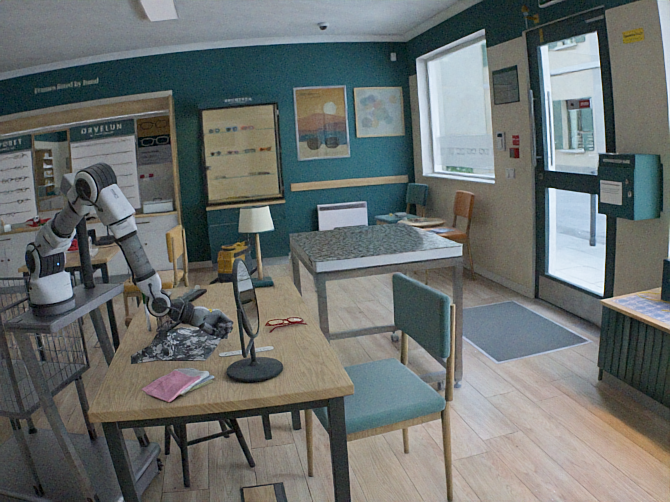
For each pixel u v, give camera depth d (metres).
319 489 1.998
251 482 2.060
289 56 6.141
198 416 1.230
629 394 2.434
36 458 1.906
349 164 6.540
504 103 4.327
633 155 2.601
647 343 2.249
